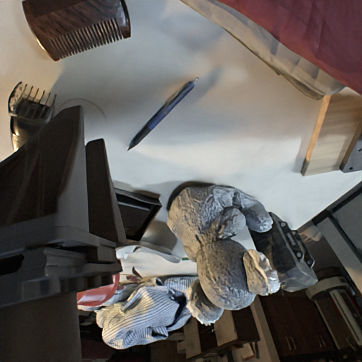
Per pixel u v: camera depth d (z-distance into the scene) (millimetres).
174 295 648
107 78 253
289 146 353
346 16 156
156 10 214
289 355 2308
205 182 386
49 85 249
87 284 111
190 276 625
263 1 138
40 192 102
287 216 489
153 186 378
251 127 321
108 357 2606
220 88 276
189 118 300
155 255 535
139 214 386
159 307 566
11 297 73
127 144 316
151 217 407
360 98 293
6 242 75
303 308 3002
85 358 2517
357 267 1422
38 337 84
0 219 97
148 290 584
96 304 426
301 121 323
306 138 346
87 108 274
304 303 3088
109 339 546
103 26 216
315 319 2964
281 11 142
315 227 1917
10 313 82
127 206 369
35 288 74
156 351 3051
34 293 73
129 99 273
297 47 161
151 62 247
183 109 290
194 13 219
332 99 289
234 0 136
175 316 636
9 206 100
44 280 76
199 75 263
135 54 239
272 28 150
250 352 2209
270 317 2590
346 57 172
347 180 429
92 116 281
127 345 568
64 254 85
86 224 95
